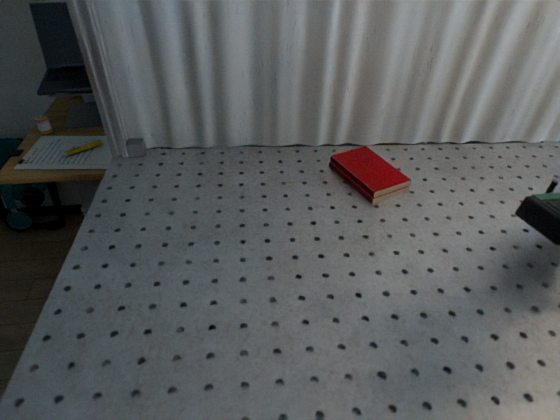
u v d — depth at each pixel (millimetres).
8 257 1904
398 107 1055
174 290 692
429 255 780
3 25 1542
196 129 1044
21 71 1660
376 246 795
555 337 644
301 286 708
